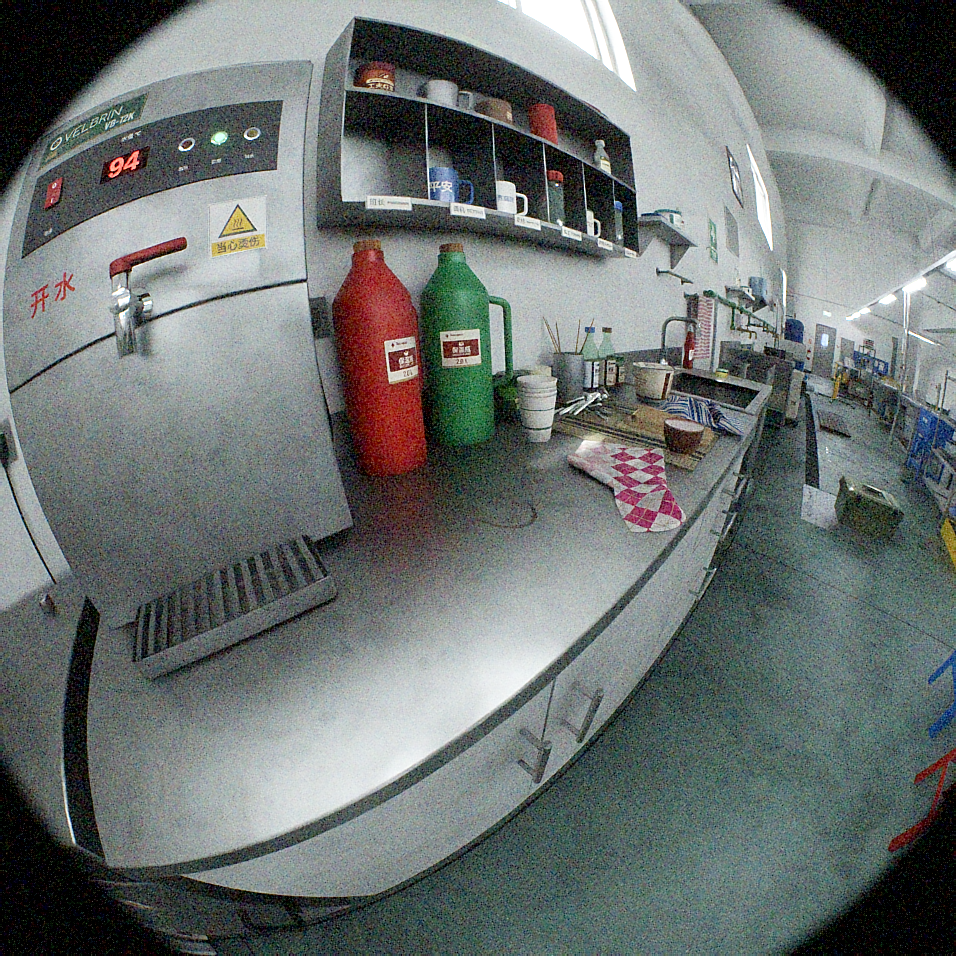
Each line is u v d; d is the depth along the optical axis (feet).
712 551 3.228
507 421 2.577
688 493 1.516
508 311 2.009
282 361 0.967
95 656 0.596
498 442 2.199
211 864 0.238
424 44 0.924
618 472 1.722
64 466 0.504
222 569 1.003
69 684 0.419
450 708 0.709
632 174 2.453
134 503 0.729
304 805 0.447
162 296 0.616
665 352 4.398
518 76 1.380
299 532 1.195
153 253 0.453
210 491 0.921
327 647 0.862
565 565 1.152
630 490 1.535
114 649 0.662
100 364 0.535
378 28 0.669
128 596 0.743
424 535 1.350
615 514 1.407
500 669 0.807
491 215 1.739
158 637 0.765
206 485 0.906
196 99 0.303
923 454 5.453
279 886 0.496
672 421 1.920
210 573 0.978
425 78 1.300
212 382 0.830
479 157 1.628
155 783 0.339
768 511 5.908
